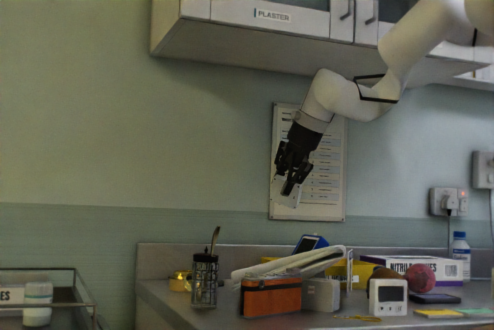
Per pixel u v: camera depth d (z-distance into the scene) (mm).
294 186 1322
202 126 1498
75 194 1378
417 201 1721
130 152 1429
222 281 1343
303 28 1234
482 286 1548
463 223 1777
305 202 1583
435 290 1427
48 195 1357
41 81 1363
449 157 1771
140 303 1357
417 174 1726
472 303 1237
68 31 1391
